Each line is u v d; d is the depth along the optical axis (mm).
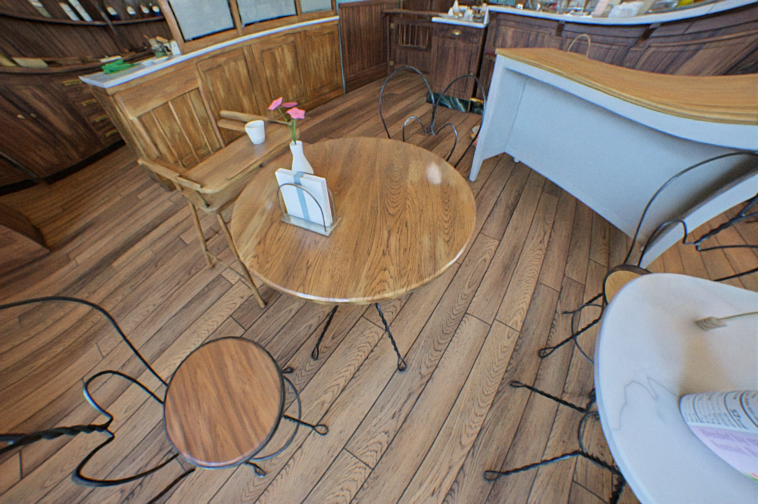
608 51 1668
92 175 2363
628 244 1487
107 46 2420
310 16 2229
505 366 1077
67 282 1427
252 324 1244
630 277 794
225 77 1922
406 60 3379
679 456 286
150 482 800
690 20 1417
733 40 1416
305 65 2503
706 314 410
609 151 1218
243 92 2126
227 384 642
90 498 776
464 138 2345
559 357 1078
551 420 916
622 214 1291
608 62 1709
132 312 1284
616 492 579
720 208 766
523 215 1671
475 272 1398
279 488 815
